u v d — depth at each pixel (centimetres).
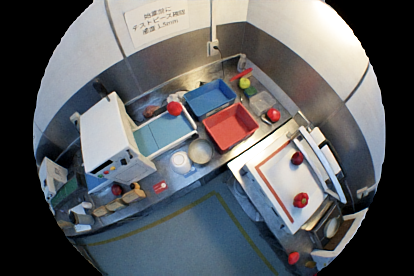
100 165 47.1
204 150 90.1
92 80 62.6
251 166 77.7
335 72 51.4
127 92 88.5
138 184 79.9
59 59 32.1
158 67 88.0
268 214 73.7
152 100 106.5
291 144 82.8
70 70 45.3
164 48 78.2
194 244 132.3
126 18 46.9
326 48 48.1
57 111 53.6
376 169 33.6
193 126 85.9
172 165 81.4
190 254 126.2
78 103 65.3
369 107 36.0
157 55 79.7
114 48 57.7
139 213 128.6
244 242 132.4
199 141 88.7
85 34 36.9
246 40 101.4
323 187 66.8
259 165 77.4
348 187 65.8
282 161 78.3
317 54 56.3
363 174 49.1
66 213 62.1
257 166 77.2
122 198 64.3
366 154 45.5
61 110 56.4
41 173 42.3
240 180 83.2
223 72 110.3
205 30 81.4
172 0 51.5
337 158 42.5
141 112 103.3
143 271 107.4
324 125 76.7
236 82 115.2
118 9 39.0
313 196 68.1
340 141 67.1
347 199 65.1
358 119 47.7
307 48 60.1
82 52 44.1
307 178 73.1
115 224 119.6
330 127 72.2
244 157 89.1
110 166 52.3
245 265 117.6
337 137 68.8
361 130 47.3
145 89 96.7
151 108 100.8
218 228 141.1
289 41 68.5
